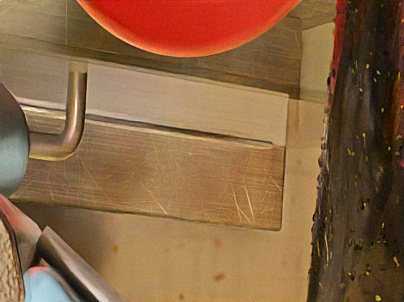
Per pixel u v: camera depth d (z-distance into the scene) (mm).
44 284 82
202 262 853
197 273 851
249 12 411
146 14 405
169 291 840
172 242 843
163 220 840
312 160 899
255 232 874
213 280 857
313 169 899
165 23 406
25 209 793
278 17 406
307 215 895
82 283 87
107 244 820
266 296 876
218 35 407
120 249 824
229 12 412
